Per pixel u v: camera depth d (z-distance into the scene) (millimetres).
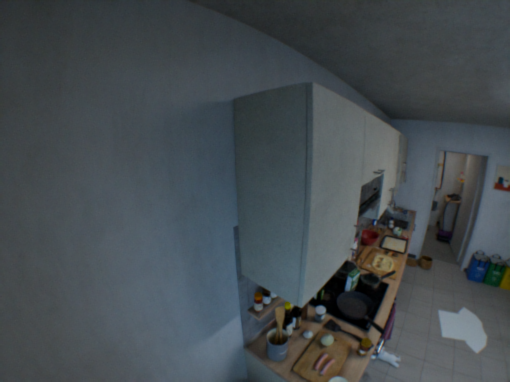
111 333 471
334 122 594
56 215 355
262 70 768
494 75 649
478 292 1970
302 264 615
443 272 2616
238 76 689
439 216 4514
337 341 959
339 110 612
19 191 281
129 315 518
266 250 716
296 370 807
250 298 945
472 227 2445
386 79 1191
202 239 700
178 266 641
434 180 2751
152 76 474
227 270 814
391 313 1302
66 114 338
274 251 689
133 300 528
